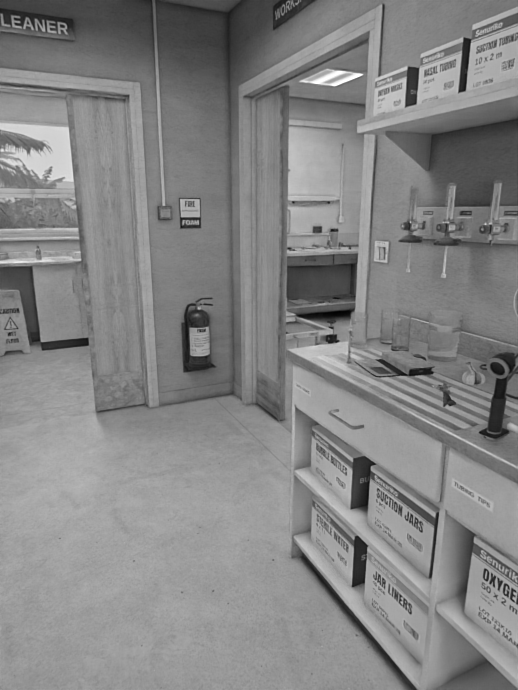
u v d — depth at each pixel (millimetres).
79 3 2769
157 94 3043
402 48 1803
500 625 1120
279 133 2848
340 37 2104
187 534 2141
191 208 3310
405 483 1298
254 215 3241
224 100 3238
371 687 1452
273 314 3185
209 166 3299
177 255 3349
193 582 1863
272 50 2666
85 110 2973
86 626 1666
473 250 1619
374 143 1986
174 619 1694
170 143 3157
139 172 3107
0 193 4917
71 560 1981
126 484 2534
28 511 2306
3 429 3175
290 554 1994
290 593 1809
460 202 1645
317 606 1750
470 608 1194
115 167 3120
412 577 1333
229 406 3548
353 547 1650
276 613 1719
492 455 1003
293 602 1768
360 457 1597
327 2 2178
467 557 1253
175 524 2209
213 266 3478
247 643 1600
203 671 1502
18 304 4856
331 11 2160
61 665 1523
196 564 1958
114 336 3371
